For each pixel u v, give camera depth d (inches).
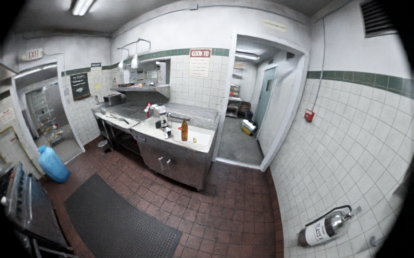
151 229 25.61
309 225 9.33
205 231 28.57
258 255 15.36
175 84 53.73
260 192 46.29
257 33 30.10
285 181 36.25
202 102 53.92
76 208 15.05
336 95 14.20
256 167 65.14
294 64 39.90
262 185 50.66
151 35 42.99
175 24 37.48
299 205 20.54
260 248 18.18
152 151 38.46
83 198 22.32
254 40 35.24
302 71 30.14
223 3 26.47
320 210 10.50
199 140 32.87
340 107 12.83
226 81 45.10
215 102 51.81
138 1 22.16
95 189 31.00
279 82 62.08
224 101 49.71
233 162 69.80
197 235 26.70
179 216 34.04
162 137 32.21
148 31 41.93
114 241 13.93
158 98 61.14
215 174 59.39
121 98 69.13
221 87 47.53
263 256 14.22
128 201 34.16
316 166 20.49
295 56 37.30
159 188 45.92
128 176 47.55
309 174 22.71
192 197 44.12
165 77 153.97
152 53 48.48
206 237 26.02
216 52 40.48
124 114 46.52
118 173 47.02
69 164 33.33
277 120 61.69
